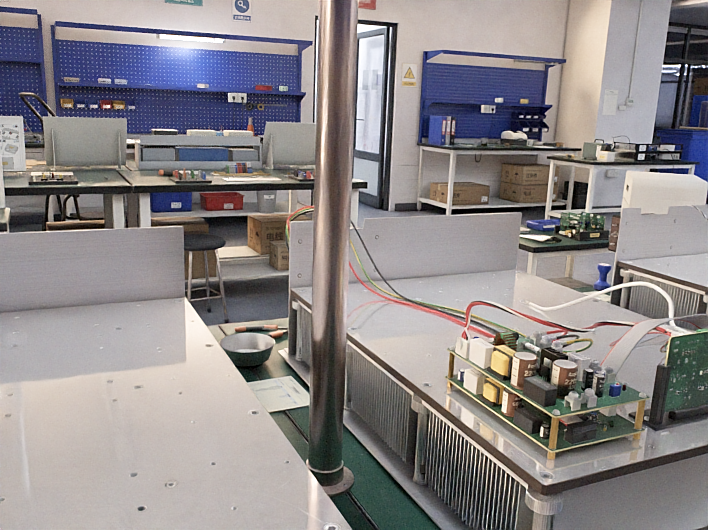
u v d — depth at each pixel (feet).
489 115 26.517
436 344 2.751
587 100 26.466
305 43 21.459
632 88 26.465
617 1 25.181
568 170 27.679
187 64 21.355
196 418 2.038
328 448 2.379
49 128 12.448
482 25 25.630
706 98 34.325
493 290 3.601
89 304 3.106
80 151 12.972
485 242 3.970
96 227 13.423
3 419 1.988
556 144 26.289
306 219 15.240
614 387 1.965
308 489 1.687
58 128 12.509
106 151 13.166
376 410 2.682
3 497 1.607
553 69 27.471
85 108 20.420
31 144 17.916
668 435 2.043
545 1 26.558
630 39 25.857
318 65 2.104
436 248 3.836
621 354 2.172
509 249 4.057
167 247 3.195
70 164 13.080
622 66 26.000
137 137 21.377
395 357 2.593
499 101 26.015
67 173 11.635
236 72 22.049
